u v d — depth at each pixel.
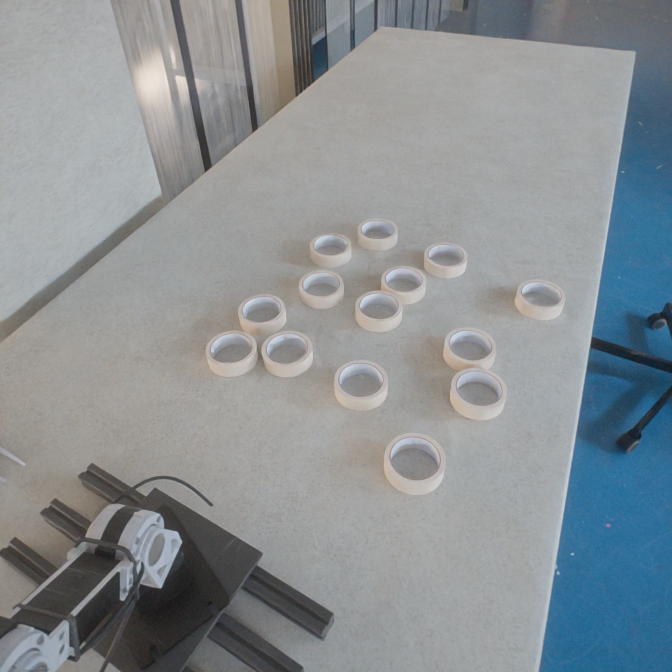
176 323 1.187
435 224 1.433
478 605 0.762
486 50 2.369
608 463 1.826
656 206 2.921
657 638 1.450
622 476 1.791
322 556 0.817
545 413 0.993
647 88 4.044
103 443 0.970
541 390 1.031
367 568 0.805
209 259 1.351
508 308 1.195
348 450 0.948
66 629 0.526
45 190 1.251
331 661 0.720
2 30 1.070
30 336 1.170
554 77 2.128
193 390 1.052
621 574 1.569
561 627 1.475
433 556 0.814
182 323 1.187
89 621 0.556
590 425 1.936
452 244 1.315
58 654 0.519
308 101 2.023
